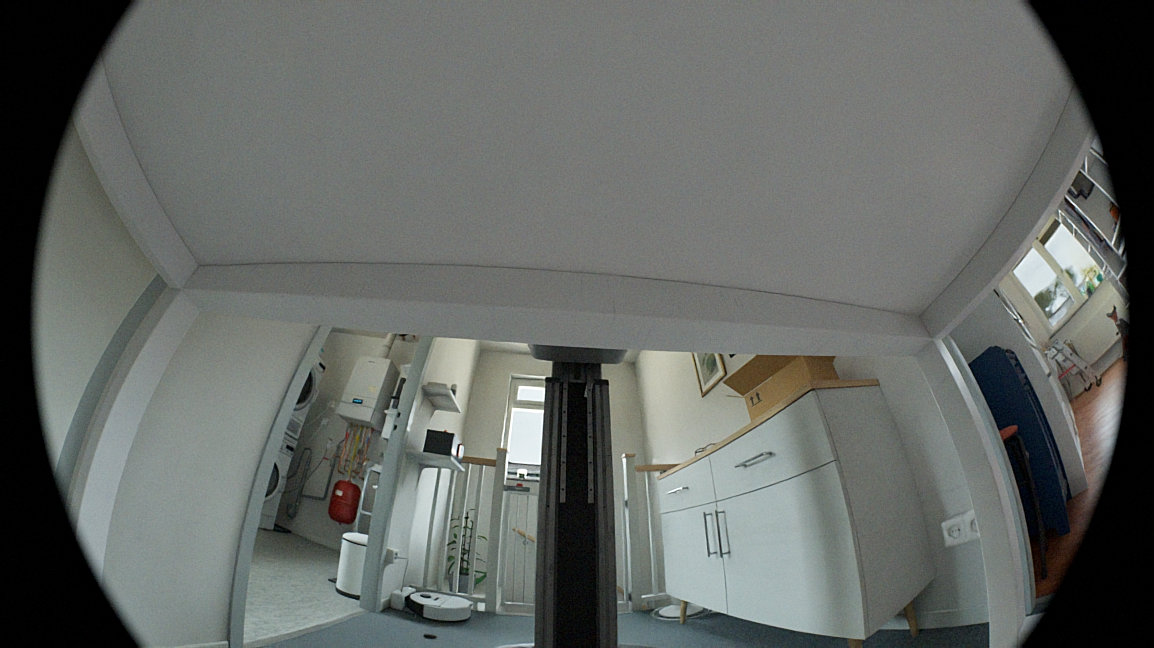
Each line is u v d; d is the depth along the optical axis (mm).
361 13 93
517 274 253
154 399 190
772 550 624
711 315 247
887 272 246
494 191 201
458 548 1434
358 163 171
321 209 196
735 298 265
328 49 103
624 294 251
